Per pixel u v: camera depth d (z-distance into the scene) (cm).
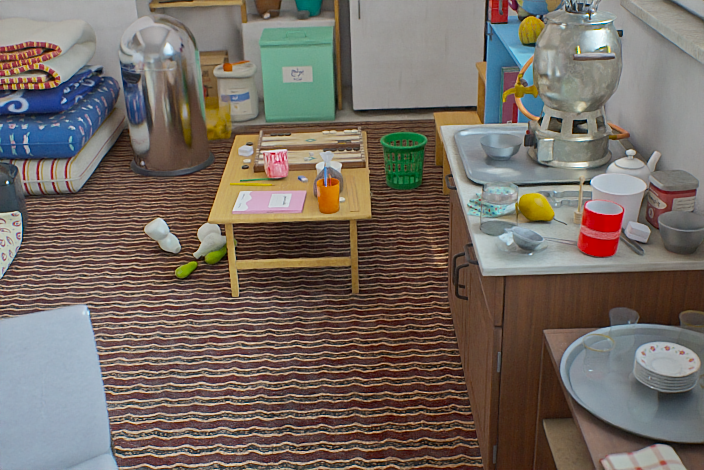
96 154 404.9
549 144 226.9
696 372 157.9
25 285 313.2
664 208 191.7
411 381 253.7
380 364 261.9
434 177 391.8
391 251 328.1
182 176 402.4
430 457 223.9
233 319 287.8
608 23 215.2
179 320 288.3
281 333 279.2
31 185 381.2
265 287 306.4
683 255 183.3
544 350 182.4
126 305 298.2
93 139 409.3
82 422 153.3
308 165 320.4
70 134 373.8
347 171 319.3
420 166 378.3
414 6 444.7
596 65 215.3
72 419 151.3
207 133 413.8
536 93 227.1
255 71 462.8
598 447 148.4
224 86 460.9
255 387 253.5
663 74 222.7
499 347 191.2
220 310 293.2
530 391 196.0
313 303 295.4
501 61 338.8
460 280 248.7
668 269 182.0
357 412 241.5
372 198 373.0
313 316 287.9
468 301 231.5
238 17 505.9
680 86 211.4
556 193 211.3
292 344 273.2
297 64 454.0
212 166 412.5
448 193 373.8
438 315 286.0
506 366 193.1
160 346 274.5
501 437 201.4
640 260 182.0
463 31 450.2
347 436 232.4
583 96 218.8
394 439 230.7
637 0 237.3
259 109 488.8
